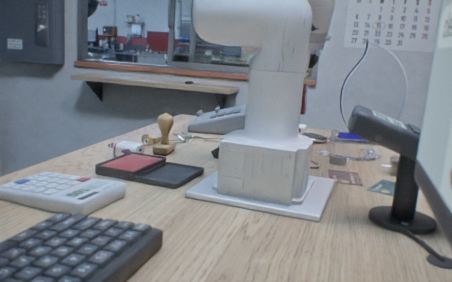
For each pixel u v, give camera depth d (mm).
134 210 575
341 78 2264
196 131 1107
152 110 2583
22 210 551
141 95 2585
